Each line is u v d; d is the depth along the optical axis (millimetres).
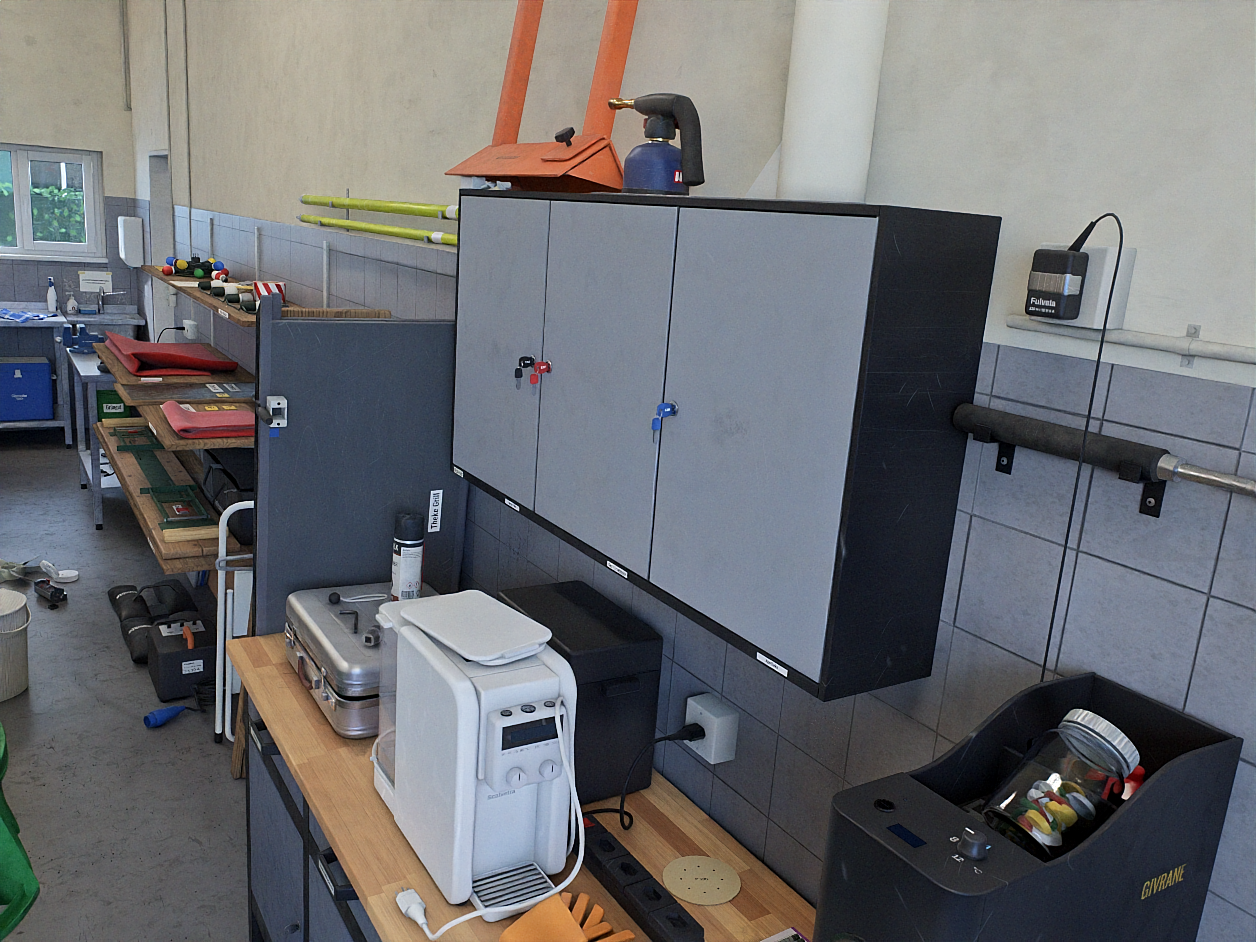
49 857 2885
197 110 5423
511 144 2068
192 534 3608
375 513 2461
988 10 1239
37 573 4934
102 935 2603
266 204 4304
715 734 1726
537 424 1887
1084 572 1171
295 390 2253
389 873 1597
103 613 4536
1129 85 1096
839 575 1236
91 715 3666
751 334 1345
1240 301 1015
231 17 4615
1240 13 997
